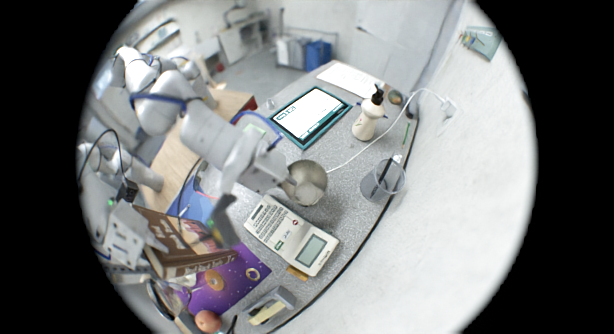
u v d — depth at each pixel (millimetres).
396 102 480
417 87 1180
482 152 86
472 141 116
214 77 2326
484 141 85
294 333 146
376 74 1444
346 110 466
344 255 285
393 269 148
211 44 1728
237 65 2462
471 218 70
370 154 402
